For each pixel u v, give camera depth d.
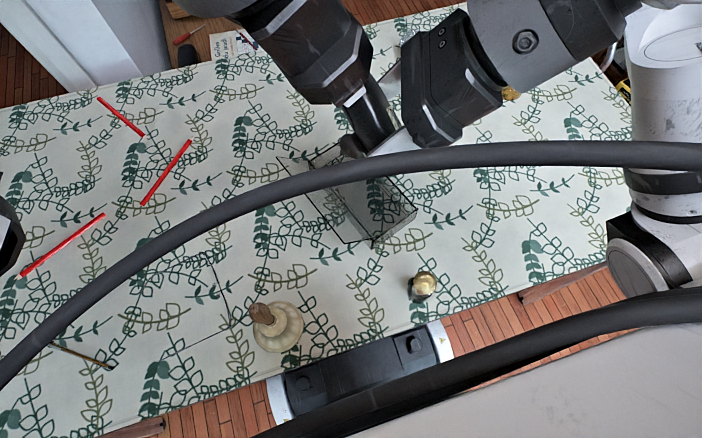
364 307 0.628
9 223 0.212
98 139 0.774
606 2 0.220
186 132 0.781
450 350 1.168
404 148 0.338
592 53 0.252
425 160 0.085
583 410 0.064
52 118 0.797
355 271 0.655
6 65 1.936
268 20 0.191
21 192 0.722
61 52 0.807
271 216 0.699
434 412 0.072
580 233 0.684
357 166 0.090
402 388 0.096
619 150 0.073
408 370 1.140
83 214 0.702
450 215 0.700
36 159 0.754
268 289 0.641
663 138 0.271
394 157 0.088
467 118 0.305
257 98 0.819
